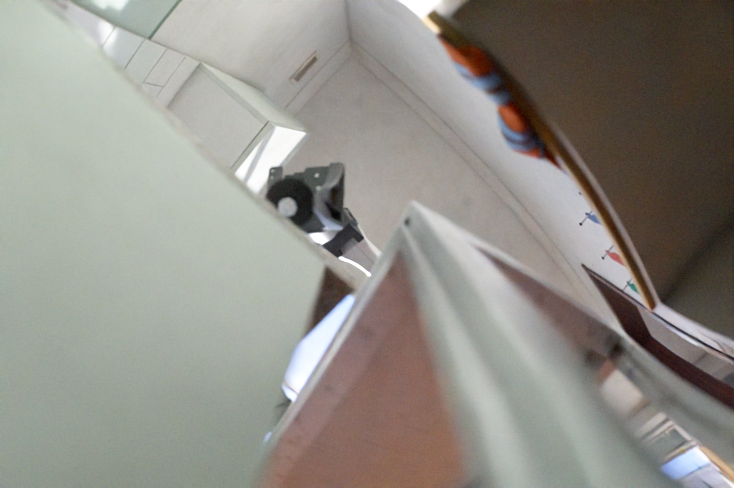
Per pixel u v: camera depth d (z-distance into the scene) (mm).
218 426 112
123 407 85
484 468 80
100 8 401
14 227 94
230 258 219
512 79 298
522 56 286
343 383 365
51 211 114
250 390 141
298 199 423
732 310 275
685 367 1629
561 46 280
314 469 456
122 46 495
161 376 110
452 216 2245
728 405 1389
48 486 57
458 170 2170
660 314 1124
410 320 387
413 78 1720
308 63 1662
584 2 264
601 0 263
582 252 1716
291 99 1986
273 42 1137
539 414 75
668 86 283
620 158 308
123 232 151
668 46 272
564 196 1320
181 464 85
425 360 401
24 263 89
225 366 142
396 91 2045
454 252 191
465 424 102
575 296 2394
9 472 56
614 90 289
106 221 145
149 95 326
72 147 155
